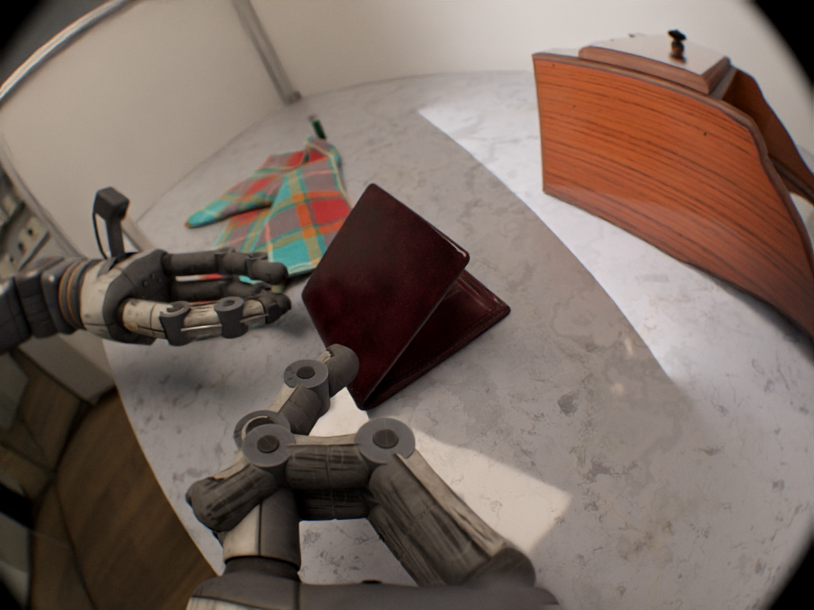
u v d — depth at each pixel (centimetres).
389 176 35.3
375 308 18.1
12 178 34.0
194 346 27.6
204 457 19.9
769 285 11.3
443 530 6.9
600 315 17.9
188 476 19.2
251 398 21.9
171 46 55.8
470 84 51.4
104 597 70.6
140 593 73.5
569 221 23.3
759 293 12.3
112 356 32.5
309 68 78.0
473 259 23.8
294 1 59.1
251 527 7.2
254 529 7.1
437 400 18.1
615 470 12.7
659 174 15.4
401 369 19.0
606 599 9.0
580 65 14.8
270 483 8.1
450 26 50.9
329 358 14.4
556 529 12.0
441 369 19.2
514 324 19.5
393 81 67.4
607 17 32.7
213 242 39.8
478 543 6.5
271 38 73.2
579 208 23.9
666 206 16.4
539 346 18.1
